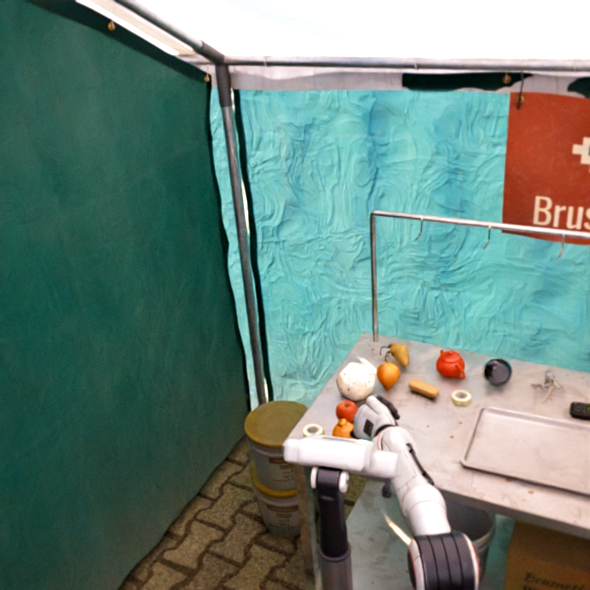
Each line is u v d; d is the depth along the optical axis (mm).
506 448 1952
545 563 2062
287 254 2881
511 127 2186
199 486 2984
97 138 2113
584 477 1836
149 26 2369
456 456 1946
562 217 2242
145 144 2337
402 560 2426
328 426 2099
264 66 2523
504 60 2125
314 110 2528
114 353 2363
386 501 2665
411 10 1806
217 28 2274
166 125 2433
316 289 2909
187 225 2638
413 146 2447
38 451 2111
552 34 1877
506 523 2528
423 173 2487
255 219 2885
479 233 2481
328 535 1126
